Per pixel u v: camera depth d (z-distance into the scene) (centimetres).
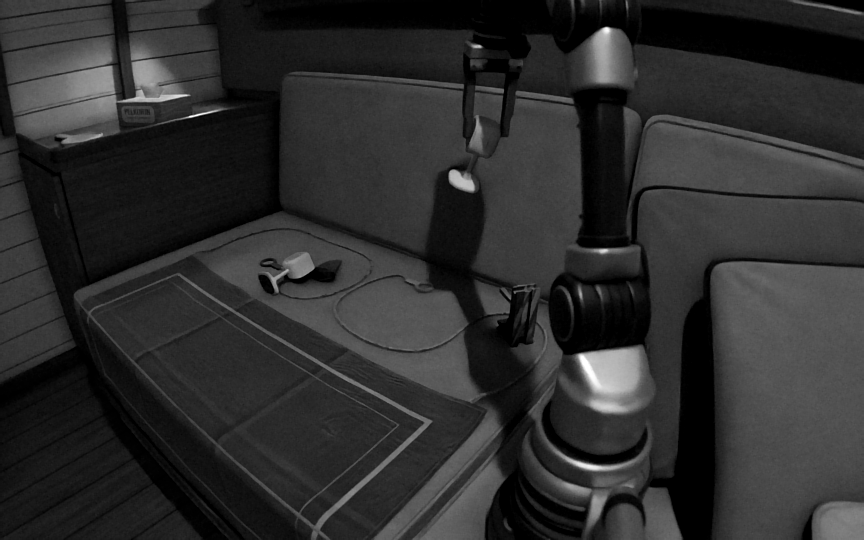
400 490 61.5
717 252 59.4
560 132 91.1
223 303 101.1
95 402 135.3
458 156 106.0
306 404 75.5
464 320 97.7
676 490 60.3
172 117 125.9
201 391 76.7
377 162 119.6
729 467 46.3
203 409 72.8
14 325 130.4
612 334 41.8
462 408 74.6
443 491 62.2
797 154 67.9
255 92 162.7
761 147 71.0
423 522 59.4
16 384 133.3
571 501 42.9
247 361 84.4
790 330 47.3
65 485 106.6
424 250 117.9
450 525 57.0
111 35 131.0
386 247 126.6
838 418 42.9
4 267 124.2
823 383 44.2
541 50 96.7
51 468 110.6
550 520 45.2
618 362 42.1
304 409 74.5
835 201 61.5
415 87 108.6
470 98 73.1
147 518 102.1
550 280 100.2
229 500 72.8
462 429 71.5
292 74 131.5
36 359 138.7
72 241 102.8
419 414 74.2
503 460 66.5
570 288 42.3
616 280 42.4
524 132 95.5
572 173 91.8
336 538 54.9
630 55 38.9
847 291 48.0
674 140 79.0
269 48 146.1
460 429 71.5
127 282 107.8
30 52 113.1
